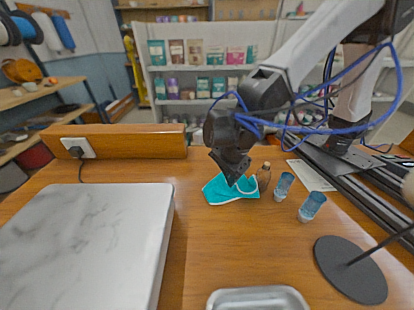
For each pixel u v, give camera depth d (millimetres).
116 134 519
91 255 243
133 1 2607
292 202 424
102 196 333
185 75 1635
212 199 423
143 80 3379
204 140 310
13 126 1715
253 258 320
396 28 253
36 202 324
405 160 507
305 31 244
